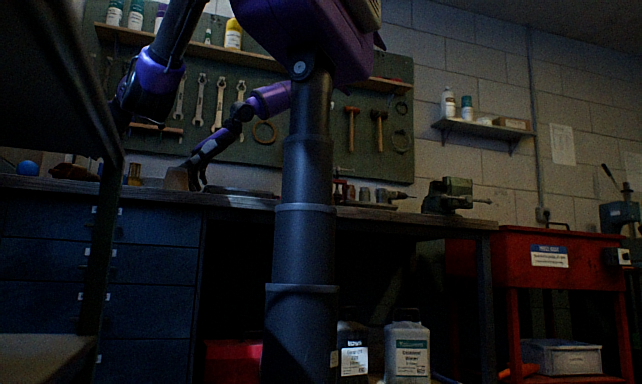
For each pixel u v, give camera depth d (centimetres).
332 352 93.4
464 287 257.1
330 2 101.8
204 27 234.0
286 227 98.1
